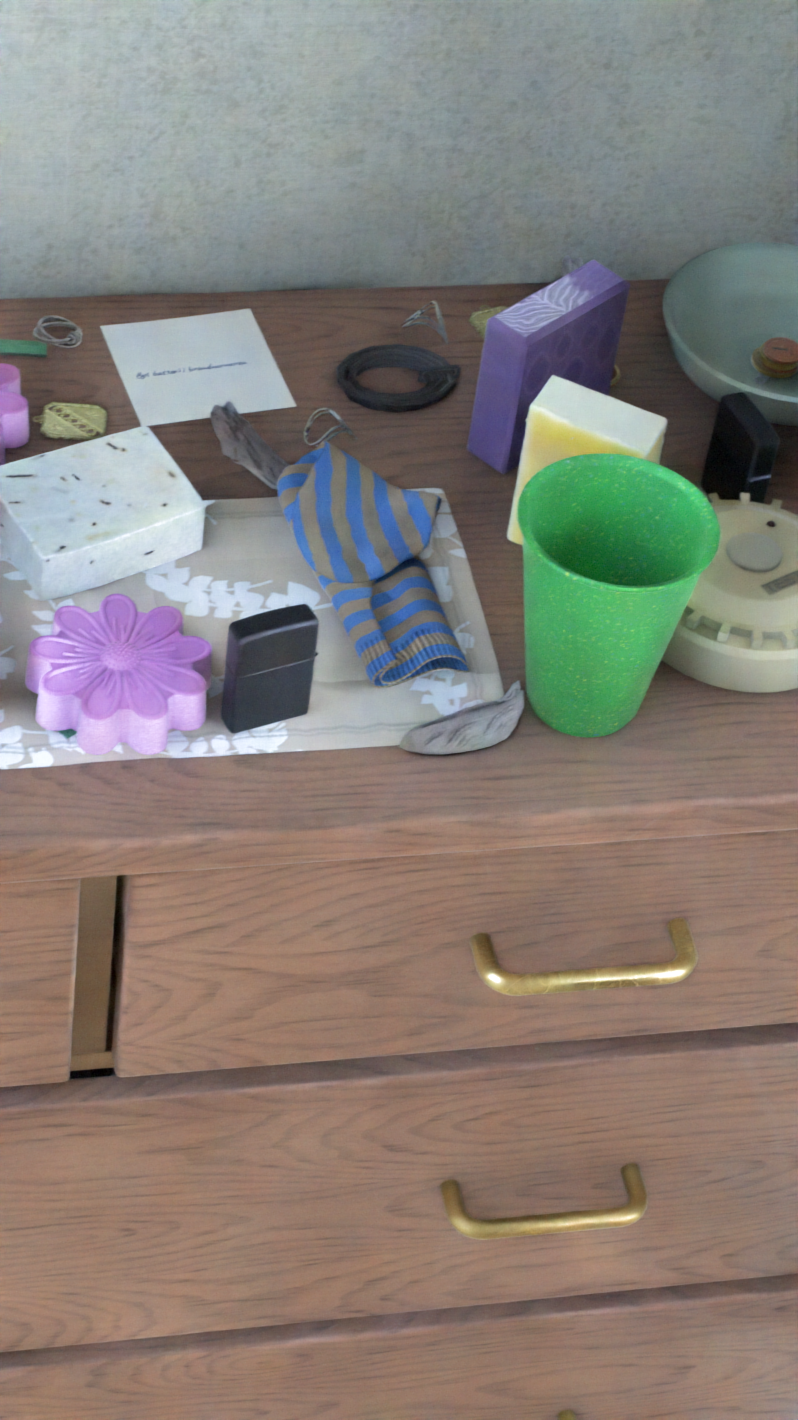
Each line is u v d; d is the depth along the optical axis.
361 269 1.575
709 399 1.527
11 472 1.391
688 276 1.541
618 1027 1.435
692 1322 1.626
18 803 1.288
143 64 1.465
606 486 1.329
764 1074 1.483
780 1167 1.540
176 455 1.455
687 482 1.316
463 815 1.311
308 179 1.530
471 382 1.517
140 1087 1.413
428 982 1.386
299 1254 1.516
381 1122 1.453
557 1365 1.631
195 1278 1.514
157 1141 1.431
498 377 1.437
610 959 1.399
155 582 1.390
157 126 1.491
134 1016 1.365
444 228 1.567
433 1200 1.505
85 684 1.309
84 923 1.343
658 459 1.402
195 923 1.329
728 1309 1.624
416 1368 1.608
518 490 1.415
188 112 1.489
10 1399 1.558
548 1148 1.492
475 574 1.418
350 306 1.549
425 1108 1.452
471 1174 1.496
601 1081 1.462
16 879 1.282
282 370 1.508
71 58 1.456
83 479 1.393
